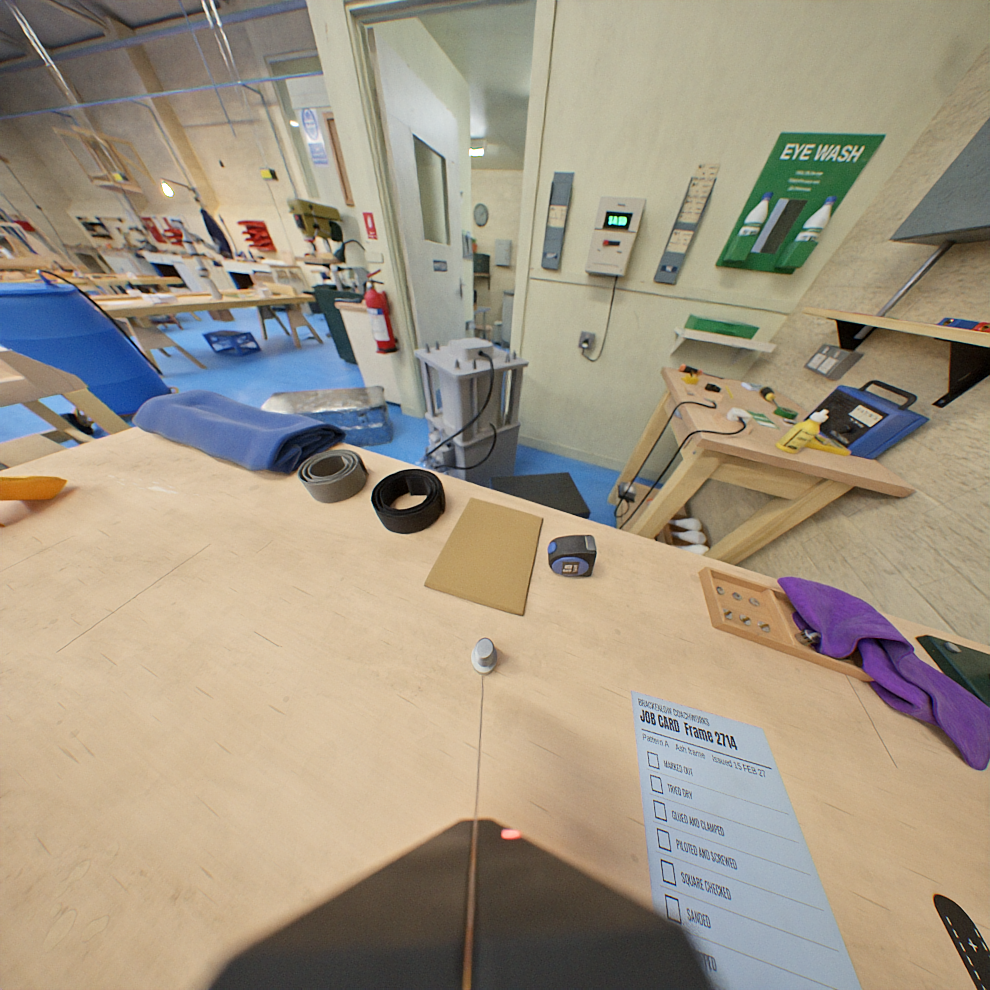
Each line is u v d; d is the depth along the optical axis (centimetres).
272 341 383.2
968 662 29.6
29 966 13.8
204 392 57.5
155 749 20.6
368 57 106.4
